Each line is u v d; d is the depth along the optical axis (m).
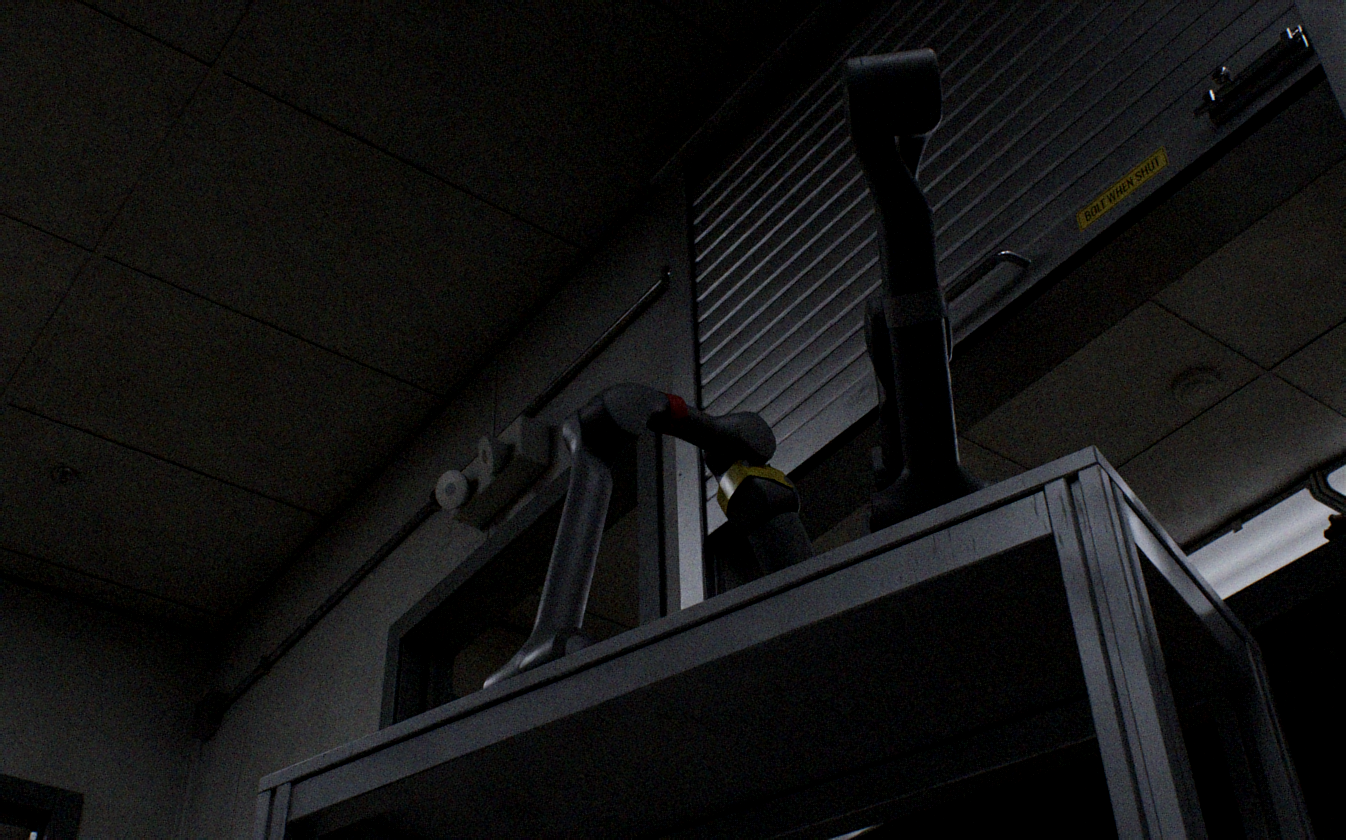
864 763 1.375
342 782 1.331
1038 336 2.251
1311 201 3.403
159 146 3.187
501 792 1.398
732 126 3.061
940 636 1.211
